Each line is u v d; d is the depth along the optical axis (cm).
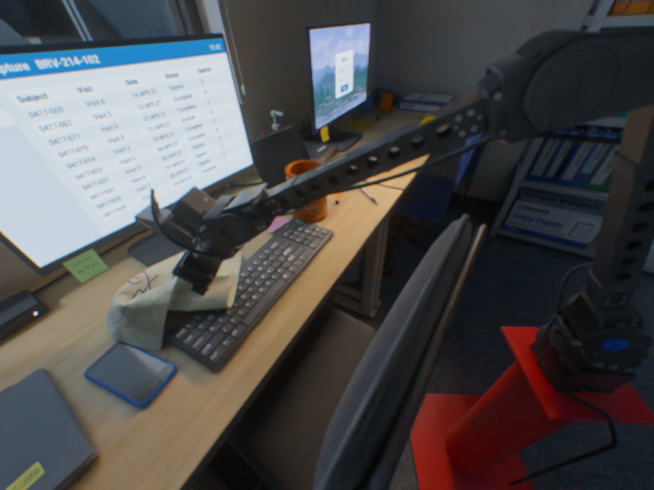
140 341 48.5
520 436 61.6
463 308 141.2
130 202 55.9
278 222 79.0
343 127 146.1
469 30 154.5
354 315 140.3
